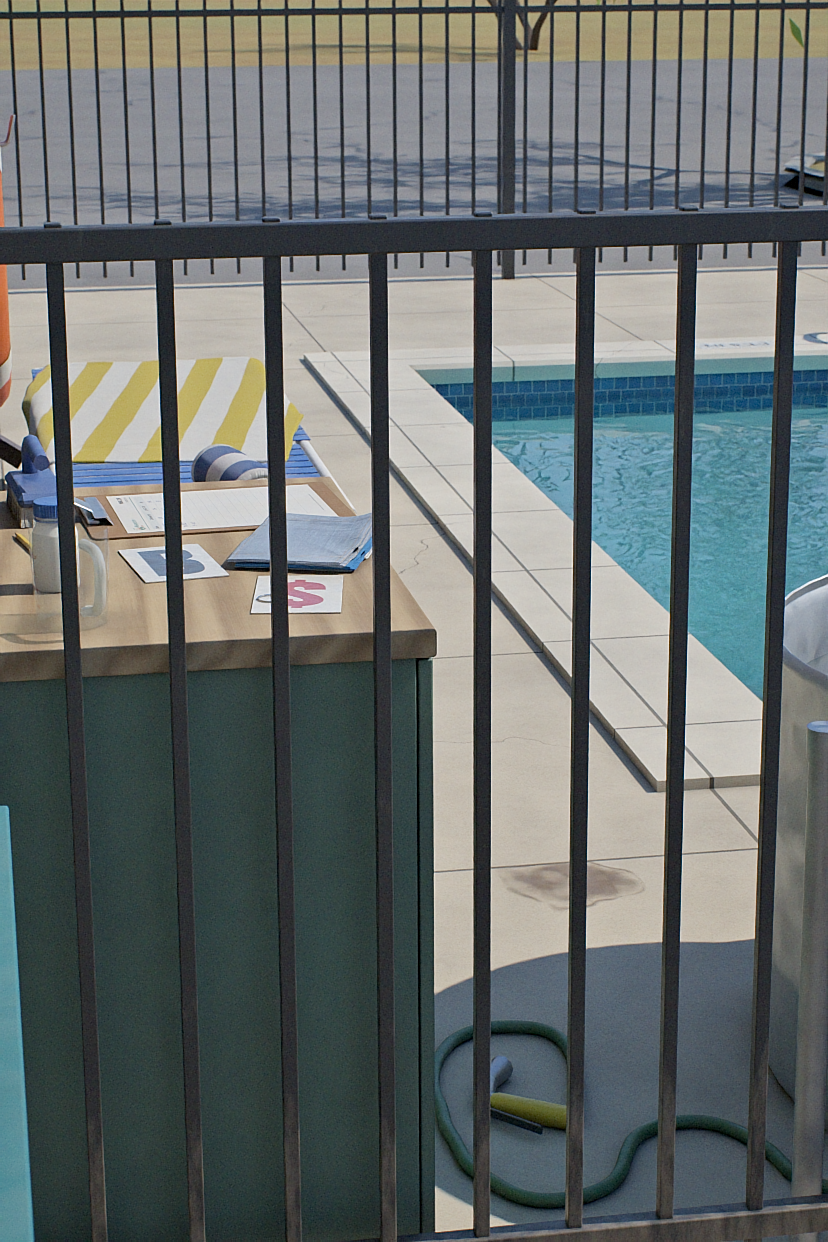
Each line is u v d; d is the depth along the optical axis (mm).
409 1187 2636
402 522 6356
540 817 4233
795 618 3354
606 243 2335
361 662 2467
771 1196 2961
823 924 2644
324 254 2291
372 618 2502
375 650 2412
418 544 6127
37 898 2473
